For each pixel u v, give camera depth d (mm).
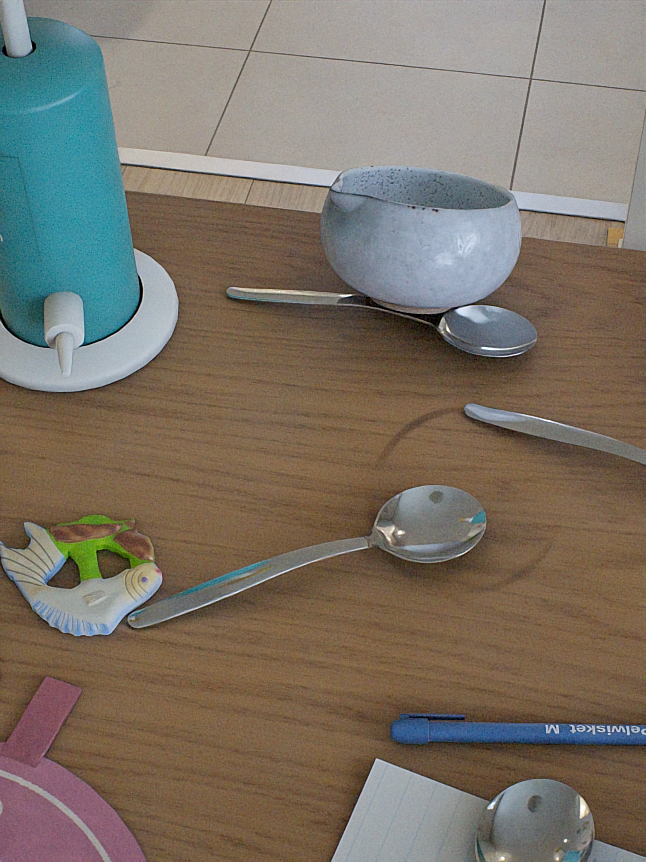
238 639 644
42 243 696
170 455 718
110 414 738
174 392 747
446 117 2142
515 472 705
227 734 611
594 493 695
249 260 815
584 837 563
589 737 598
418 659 634
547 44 2266
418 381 748
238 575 655
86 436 728
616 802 586
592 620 646
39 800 590
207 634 646
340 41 2284
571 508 689
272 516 691
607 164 2058
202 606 649
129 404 742
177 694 625
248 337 773
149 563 665
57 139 655
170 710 620
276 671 632
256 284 801
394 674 630
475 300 744
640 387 742
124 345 754
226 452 719
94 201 693
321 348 766
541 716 614
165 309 774
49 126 648
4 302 744
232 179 2055
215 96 2192
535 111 2147
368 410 735
